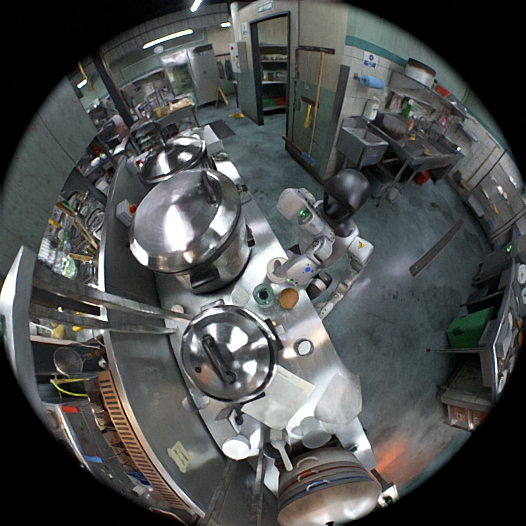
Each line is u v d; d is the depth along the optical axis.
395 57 0.493
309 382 0.624
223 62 2.855
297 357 0.672
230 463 0.417
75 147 0.368
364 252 0.499
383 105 1.067
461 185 1.917
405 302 1.445
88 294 0.201
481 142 0.923
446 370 1.053
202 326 0.476
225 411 0.552
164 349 0.650
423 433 0.779
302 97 1.375
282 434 0.480
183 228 0.474
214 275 0.559
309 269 0.478
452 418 0.638
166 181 0.572
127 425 0.268
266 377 0.452
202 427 0.533
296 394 0.606
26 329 0.057
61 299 0.278
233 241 0.570
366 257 0.503
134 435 0.257
